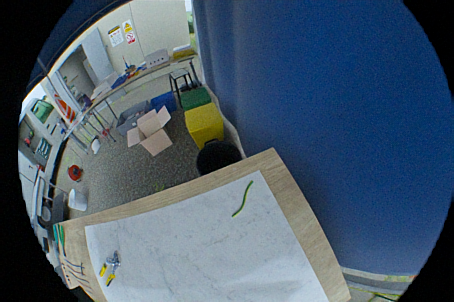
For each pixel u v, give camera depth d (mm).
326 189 359
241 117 957
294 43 254
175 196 332
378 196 151
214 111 1109
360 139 203
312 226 281
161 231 268
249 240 271
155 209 304
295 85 352
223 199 333
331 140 309
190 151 1340
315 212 437
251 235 279
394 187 107
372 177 174
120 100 2131
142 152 1323
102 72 1404
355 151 224
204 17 790
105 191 978
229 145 1060
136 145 1381
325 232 374
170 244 250
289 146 550
